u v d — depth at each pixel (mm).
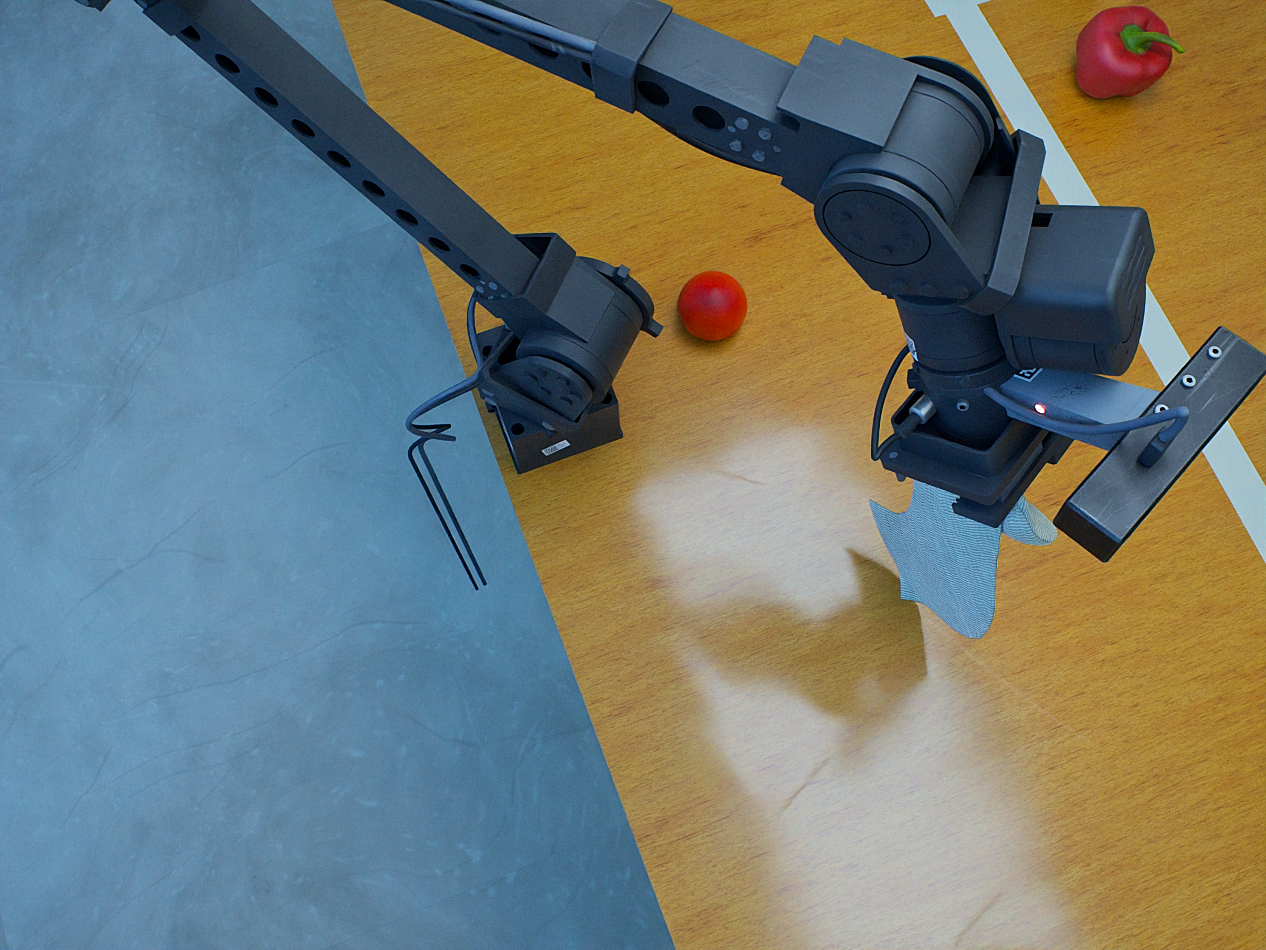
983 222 511
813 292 986
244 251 1908
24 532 1735
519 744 1613
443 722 1625
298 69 658
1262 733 847
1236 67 1070
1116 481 504
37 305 1878
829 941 800
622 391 954
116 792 1594
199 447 1782
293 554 1717
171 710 1635
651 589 893
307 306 1869
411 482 1756
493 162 1038
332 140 674
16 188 1963
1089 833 823
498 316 786
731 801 835
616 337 781
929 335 556
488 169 1036
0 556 1721
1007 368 568
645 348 968
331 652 1663
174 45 2070
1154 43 1008
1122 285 484
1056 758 843
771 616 884
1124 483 504
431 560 1711
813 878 815
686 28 501
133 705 1638
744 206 1018
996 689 862
